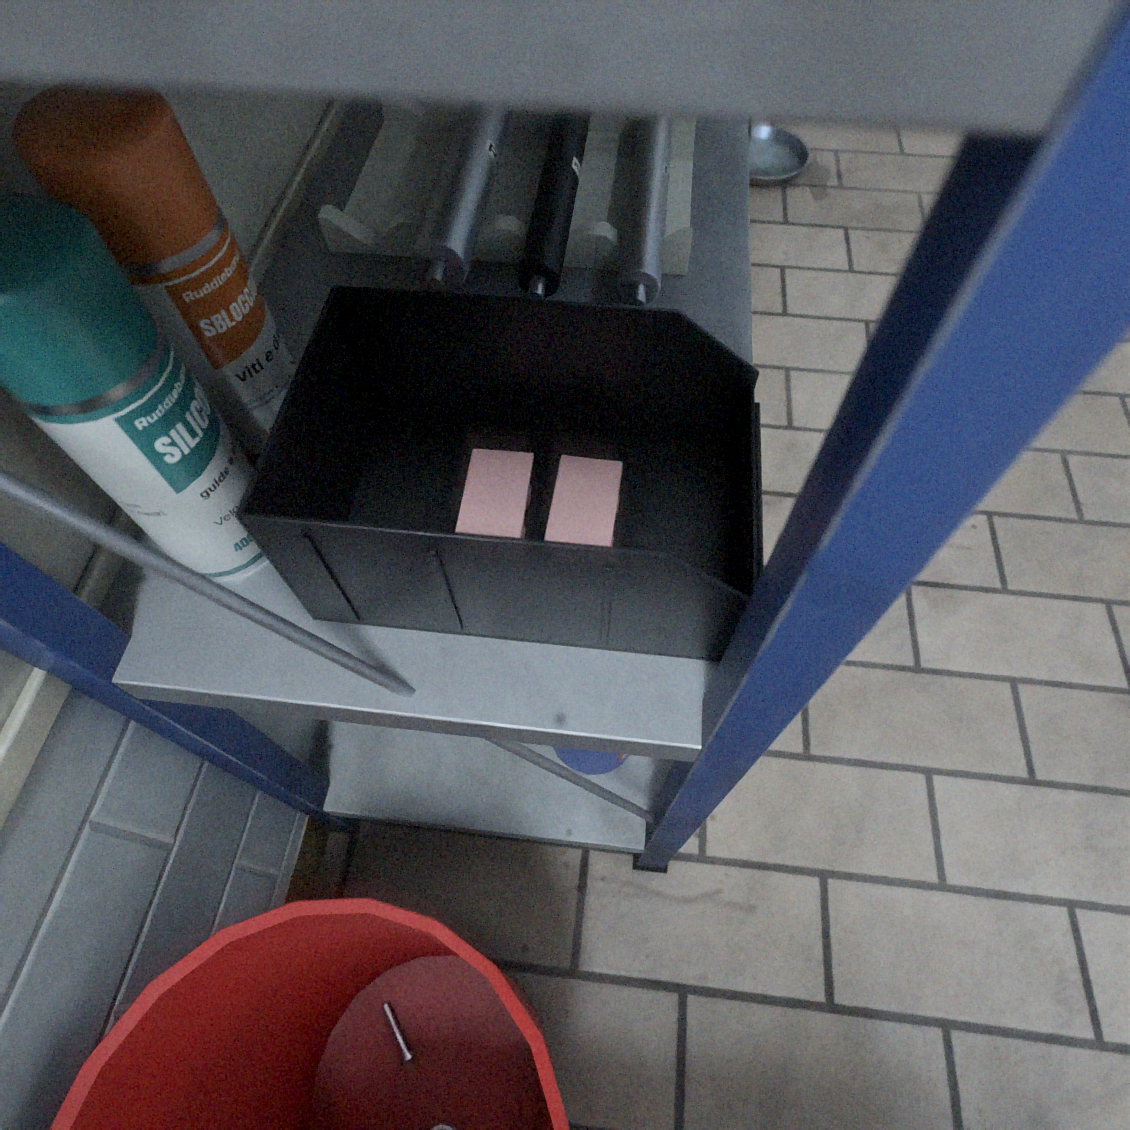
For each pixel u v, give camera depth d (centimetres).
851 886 75.3
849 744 82.8
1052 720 84.0
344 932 50.5
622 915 74.2
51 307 24.9
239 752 52.0
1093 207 9.8
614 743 36.5
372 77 9.6
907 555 17.9
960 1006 69.9
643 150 54.6
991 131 9.3
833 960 71.9
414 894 75.3
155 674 37.9
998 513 98.6
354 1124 65.5
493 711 36.7
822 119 9.4
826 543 17.9
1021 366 12.3
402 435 45.3
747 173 59.8
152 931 48.1
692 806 46.8
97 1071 38.3
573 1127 65.5
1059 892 74.9
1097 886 75.1
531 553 30.1
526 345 39.4
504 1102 66.2
